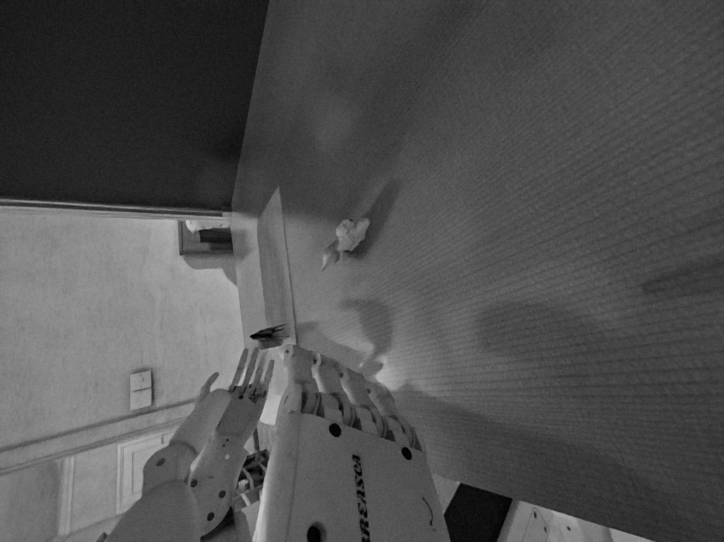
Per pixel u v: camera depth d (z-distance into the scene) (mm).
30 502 3350
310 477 93
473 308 210
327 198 410
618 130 136
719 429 114
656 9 123
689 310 119
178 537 86
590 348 150
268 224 690
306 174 474
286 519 84
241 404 528
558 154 158
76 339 1426
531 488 180
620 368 140
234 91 761
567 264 157
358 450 114
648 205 128
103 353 1454
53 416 1284
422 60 240
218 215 1218
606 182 141
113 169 900
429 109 236
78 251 1577
